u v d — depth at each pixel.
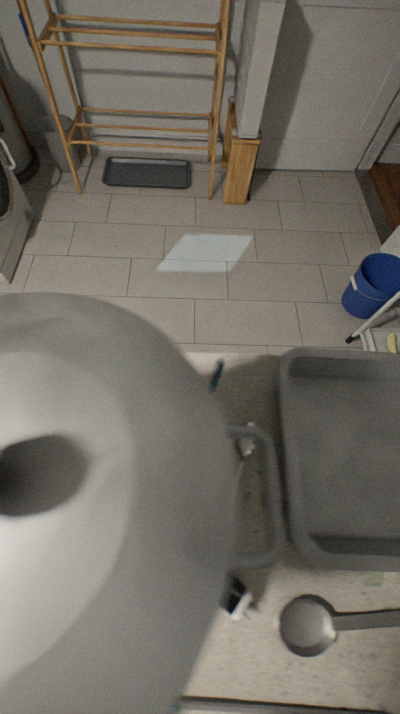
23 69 1.841
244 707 0.314
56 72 1.853
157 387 0.176
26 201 1.799
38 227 1.875
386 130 2.029
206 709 0.311
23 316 0.195
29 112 2.050
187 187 2.103
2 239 1.573
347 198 2.118
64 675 0.119
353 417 0.463
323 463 0.431
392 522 0.401
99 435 0.157
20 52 1.770
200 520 0.148
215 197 2.068
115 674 0.121
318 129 1.988
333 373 0.474
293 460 0.373
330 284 1.763
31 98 1.977
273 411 0.467
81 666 0.120
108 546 0.136
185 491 0.152
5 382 0.167
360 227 1.991
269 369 0.499
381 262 1.576
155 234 1.888
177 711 0.305
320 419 0.459
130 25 1.664
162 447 0.159
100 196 2.025
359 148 2.096
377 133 2.046
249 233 1.925
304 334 1.603
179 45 1.736
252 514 0.403
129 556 0.136
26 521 0.136
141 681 0.122
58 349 0.180
